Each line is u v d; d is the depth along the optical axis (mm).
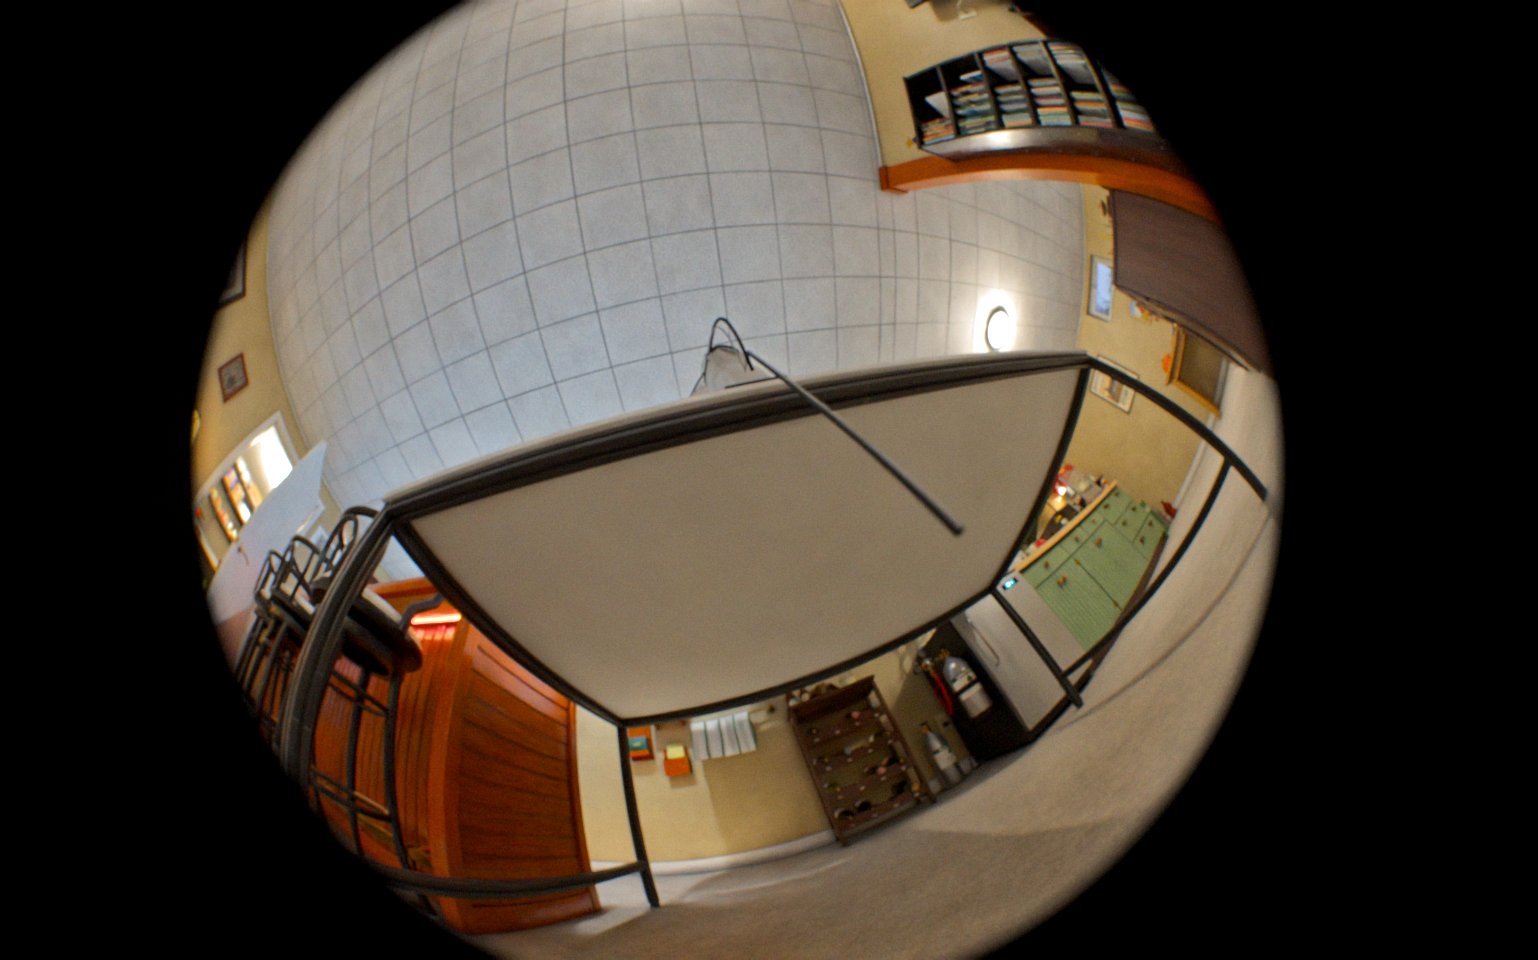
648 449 430
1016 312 2034
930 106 642
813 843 917
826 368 1953
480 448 1629
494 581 524
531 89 614
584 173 1040
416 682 557
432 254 967
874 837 736
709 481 526
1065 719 646
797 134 1124
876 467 605
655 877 730
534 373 1522
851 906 230
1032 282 1893
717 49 710
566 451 400
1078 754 311
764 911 302
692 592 666
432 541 439
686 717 1048
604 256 1316
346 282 735
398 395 1266
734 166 1196
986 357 532
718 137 1082
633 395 1750
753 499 568
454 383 1384
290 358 649
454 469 396
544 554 520
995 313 1983
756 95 948
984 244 1647
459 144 658
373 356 1074
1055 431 767
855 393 464
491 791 379
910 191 1387
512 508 457
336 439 1151
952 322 1969
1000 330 2003
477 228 1005
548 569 541
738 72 837
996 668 1057
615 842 935
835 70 848
